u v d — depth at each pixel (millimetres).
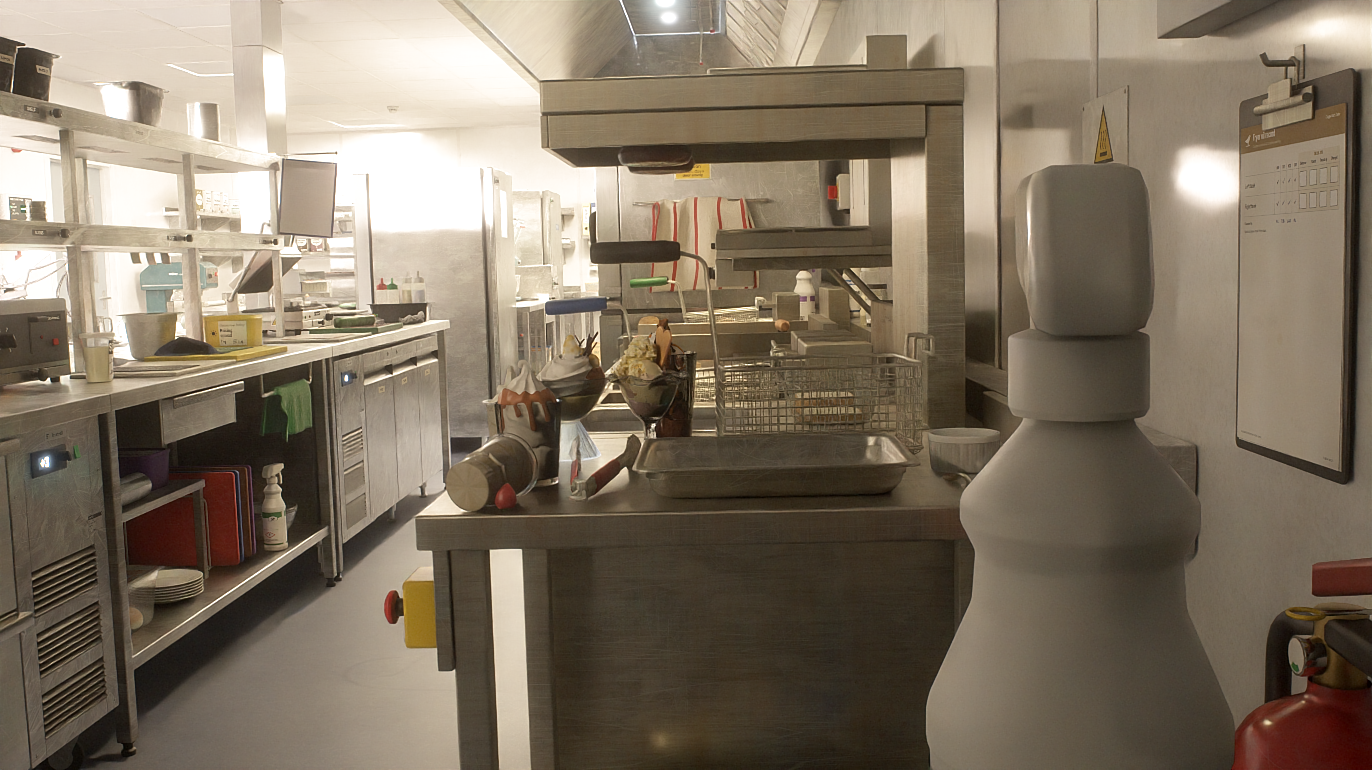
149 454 3727
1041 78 2017
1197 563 1391
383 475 5509
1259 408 1194
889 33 3765
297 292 6109
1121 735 300
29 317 3192
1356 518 1031
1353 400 1033
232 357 3947
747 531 1400
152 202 10620
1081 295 291
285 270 5814
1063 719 303
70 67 8658
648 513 1402
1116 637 307
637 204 5159
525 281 10203
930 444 1621
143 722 3364
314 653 3950
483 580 1446
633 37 8506
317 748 3157
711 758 2050
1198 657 316
